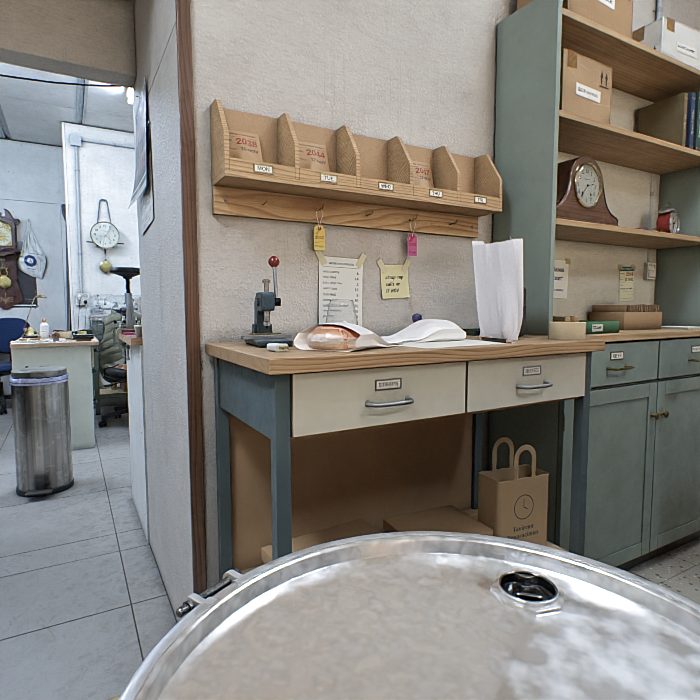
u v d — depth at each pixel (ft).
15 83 12.714
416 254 5.099
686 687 1.156
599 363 5.250
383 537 1.783
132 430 7.963
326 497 4.799
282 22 4.351
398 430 5.173
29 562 6.310
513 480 4.559
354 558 1.741
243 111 4.236
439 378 3.570
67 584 5.804
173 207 4.322
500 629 1.366
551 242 5.053
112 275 16.255
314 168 4.439
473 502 5.736
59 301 17.934
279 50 4.355
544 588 1.579
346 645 1.303
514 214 5.444
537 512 4.710
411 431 5.260
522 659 1.249
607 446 5.454
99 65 5.753
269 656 1.263
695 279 6.913
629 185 6.917
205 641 1.320
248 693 1.142
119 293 16.397
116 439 12.238
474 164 5.527
